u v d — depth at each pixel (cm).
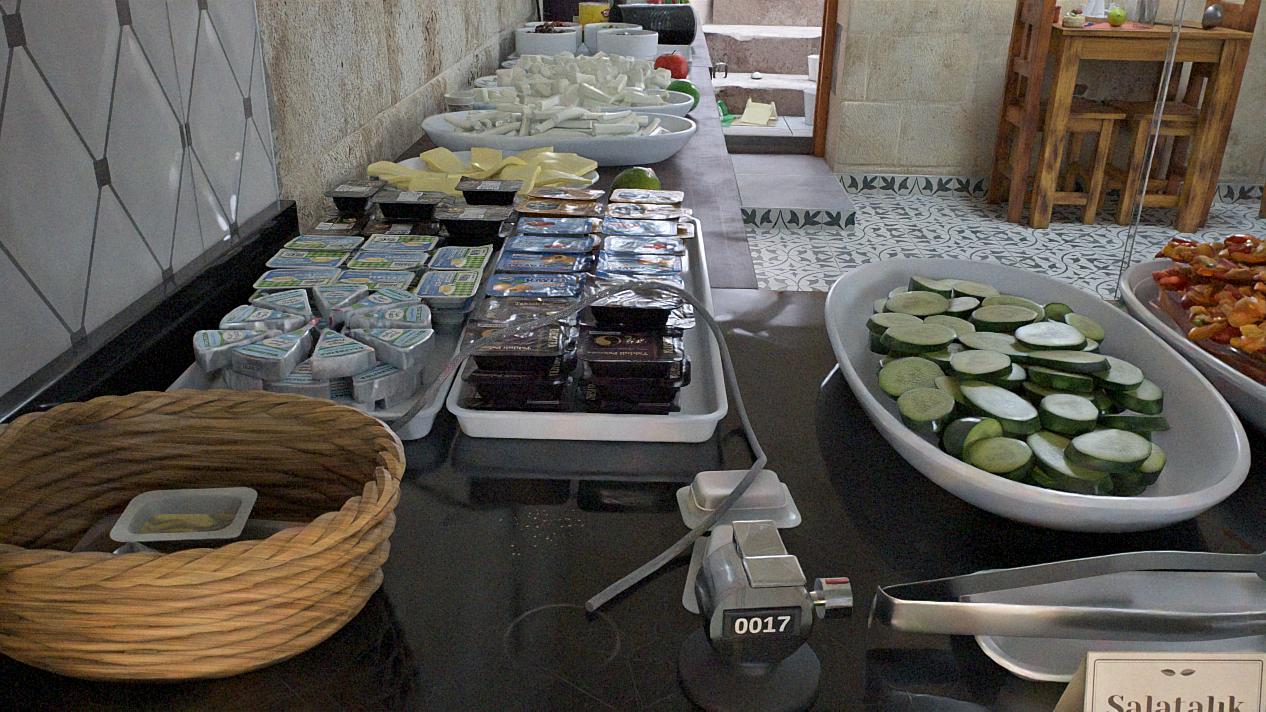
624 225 87.9
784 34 560.6
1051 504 49.6
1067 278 351.0
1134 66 431.5
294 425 52.0
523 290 72.4
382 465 45.9
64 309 59.5
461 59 178.8
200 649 41.0
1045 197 402.2
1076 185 450.9
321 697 42.0
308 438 51.8
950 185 453.0
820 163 471.2
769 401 68.6
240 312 69.0
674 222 89.0
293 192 99.2
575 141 127.4
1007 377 62.2
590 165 118.5
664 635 46.0
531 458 60.8
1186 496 49.5
